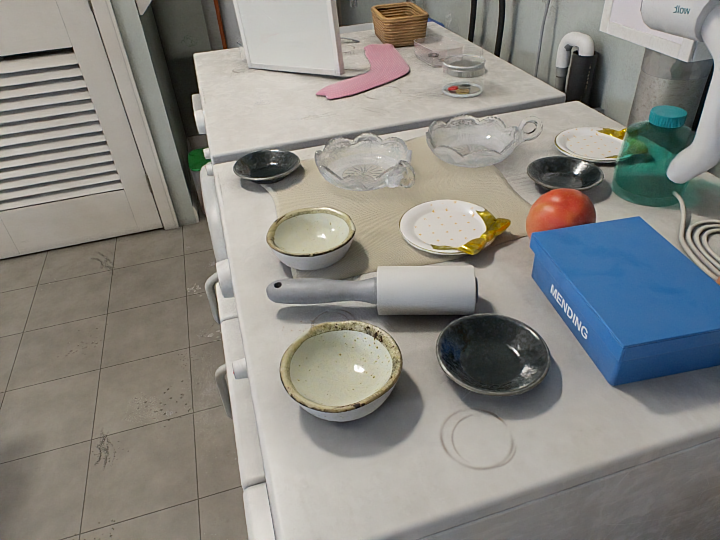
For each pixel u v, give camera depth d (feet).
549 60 4.296
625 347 1.491
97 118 7.391
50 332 6.769
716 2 1.932
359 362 1.694
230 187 2.755
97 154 7.717
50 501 4.926
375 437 1.519
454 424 1.539
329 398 1.593
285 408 1.617
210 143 3.217
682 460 1.539
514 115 3.299
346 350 1.717
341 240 2.196
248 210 2.561
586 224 1.973
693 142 2.142
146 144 7.720
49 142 7.430
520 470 1.414
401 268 1.860
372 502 1.366
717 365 1.651
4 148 7.317
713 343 1.557
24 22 6.535
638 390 1.599
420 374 1.694
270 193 2.676
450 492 1.376
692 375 1.633
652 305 1.611
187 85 10.212
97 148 7.633
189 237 8.348
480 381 1.634
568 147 2.869
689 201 2.413
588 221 2.015
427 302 1.812
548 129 3.109
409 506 1.352
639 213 2.357
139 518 4.750
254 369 1.749
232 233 2.407
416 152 2.956
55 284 7.566
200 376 6.043
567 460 1.430
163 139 7.792
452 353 1.704
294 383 1.562
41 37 6.671
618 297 1.647
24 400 5.903
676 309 1.591
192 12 9.554
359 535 1.301
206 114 3.596
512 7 4.633
